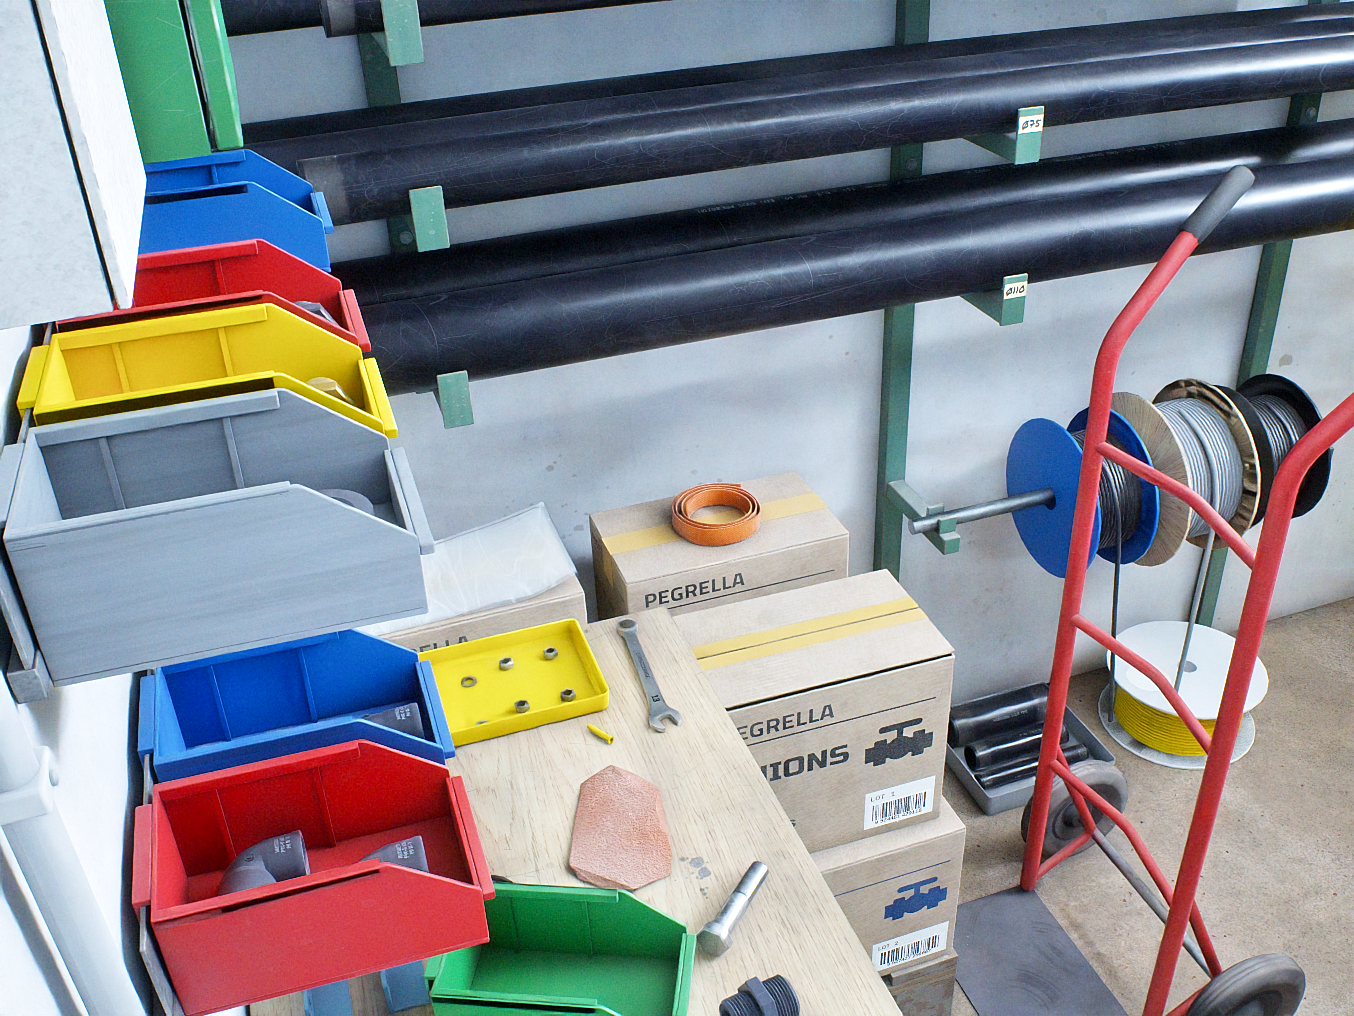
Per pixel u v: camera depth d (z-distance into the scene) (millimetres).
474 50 1617
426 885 644
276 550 525
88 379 678
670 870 1012
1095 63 1591
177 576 516
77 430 568
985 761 2342
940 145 1902
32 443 555
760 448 2065
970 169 1837
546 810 1077
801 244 1592
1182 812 2252
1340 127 1988
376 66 1558
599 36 1660
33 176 521
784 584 1841
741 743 1139
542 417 1908
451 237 1728
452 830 746
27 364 629
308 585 538
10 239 530
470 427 1877
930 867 1722
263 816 712
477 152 1374
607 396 1927
